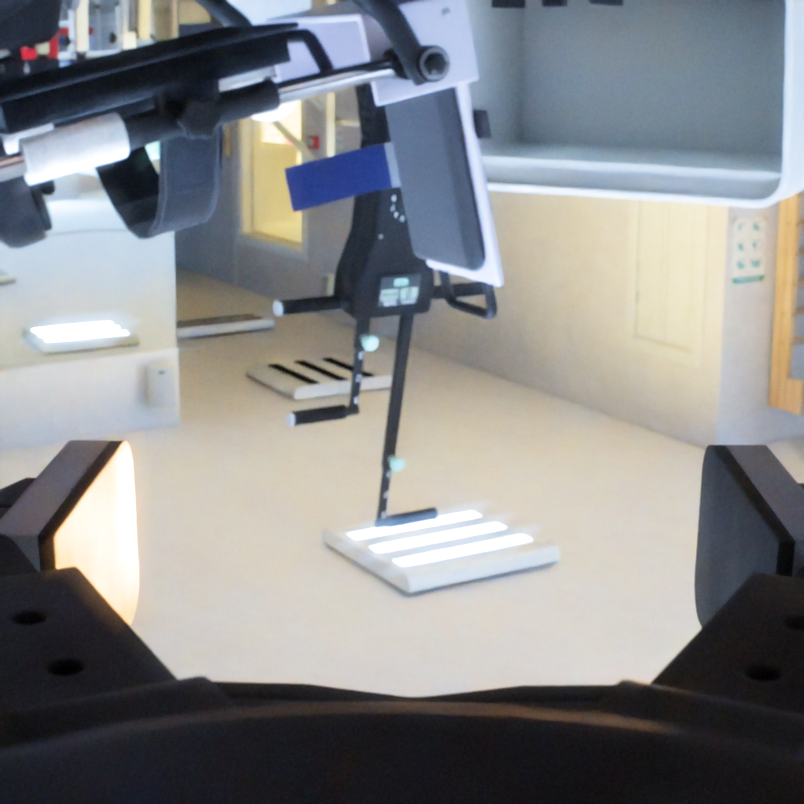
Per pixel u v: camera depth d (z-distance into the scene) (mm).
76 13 5897
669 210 6531
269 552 5164
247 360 8345
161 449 6484
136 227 1139
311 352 8567
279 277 10269
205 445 6555
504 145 2203
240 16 1266
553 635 4427
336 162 1379
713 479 158
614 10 2177
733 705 77
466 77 1118
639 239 6744
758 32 2084
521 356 7726
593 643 4362
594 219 7021
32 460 6285
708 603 160
